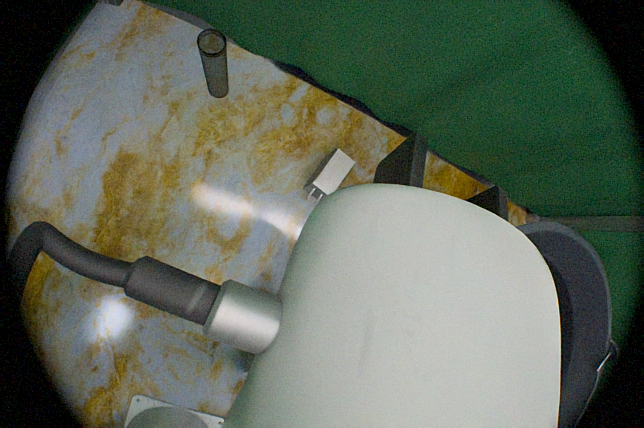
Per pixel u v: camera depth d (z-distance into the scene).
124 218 0.333
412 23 0.252
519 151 0.366
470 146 0.406
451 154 0.452
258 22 0.313
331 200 0.060
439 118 0.390
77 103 0.313
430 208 0.052
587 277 0.276
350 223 0.052
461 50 0.254
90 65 0.317
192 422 0.330
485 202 0.087
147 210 0.341
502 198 0.083
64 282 0.309
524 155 0.374
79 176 0.316
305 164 0.402
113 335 0.326
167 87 0.347
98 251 0.323
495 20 0.209
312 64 0.377
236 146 0.374
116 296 0.328
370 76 0.358
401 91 0.356
